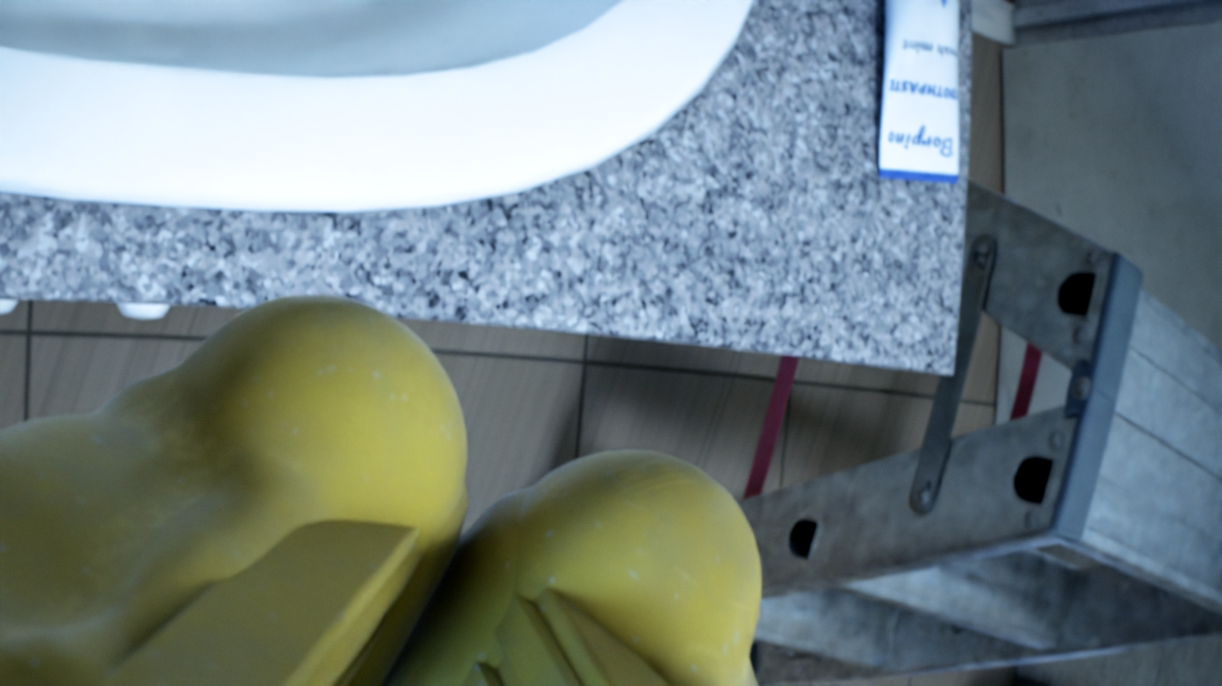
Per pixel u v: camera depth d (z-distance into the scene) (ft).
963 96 1.617
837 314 1.596
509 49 1.424
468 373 4.366
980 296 2.535
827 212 1.555
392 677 0.245
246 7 1.594
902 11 1.476
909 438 5.286
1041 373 5.135
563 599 0.211
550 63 1.321
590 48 1.335
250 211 1.263
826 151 1.535
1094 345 2.194
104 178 1.163
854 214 1.575
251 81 1.199
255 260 1.277
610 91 1.355
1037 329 2.365
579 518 0.215
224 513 0.173
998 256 2.511
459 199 1.334
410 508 0.204
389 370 0.201
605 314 1.454
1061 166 4.825
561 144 1.348
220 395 0.197
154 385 0.215
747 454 4.927
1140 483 2.403
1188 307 4.236
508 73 1.305
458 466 0.213
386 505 0.200
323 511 0.191
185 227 1.239
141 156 1.171
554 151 1.347
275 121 1.216
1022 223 2.449
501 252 1.385
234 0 1.586
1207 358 2.443
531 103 1.321
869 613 4.135
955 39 1.516
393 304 1.348
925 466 2.618
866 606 4.121
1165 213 4.280
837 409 5.075
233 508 0.176
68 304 3.767
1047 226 2.373
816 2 1.482
